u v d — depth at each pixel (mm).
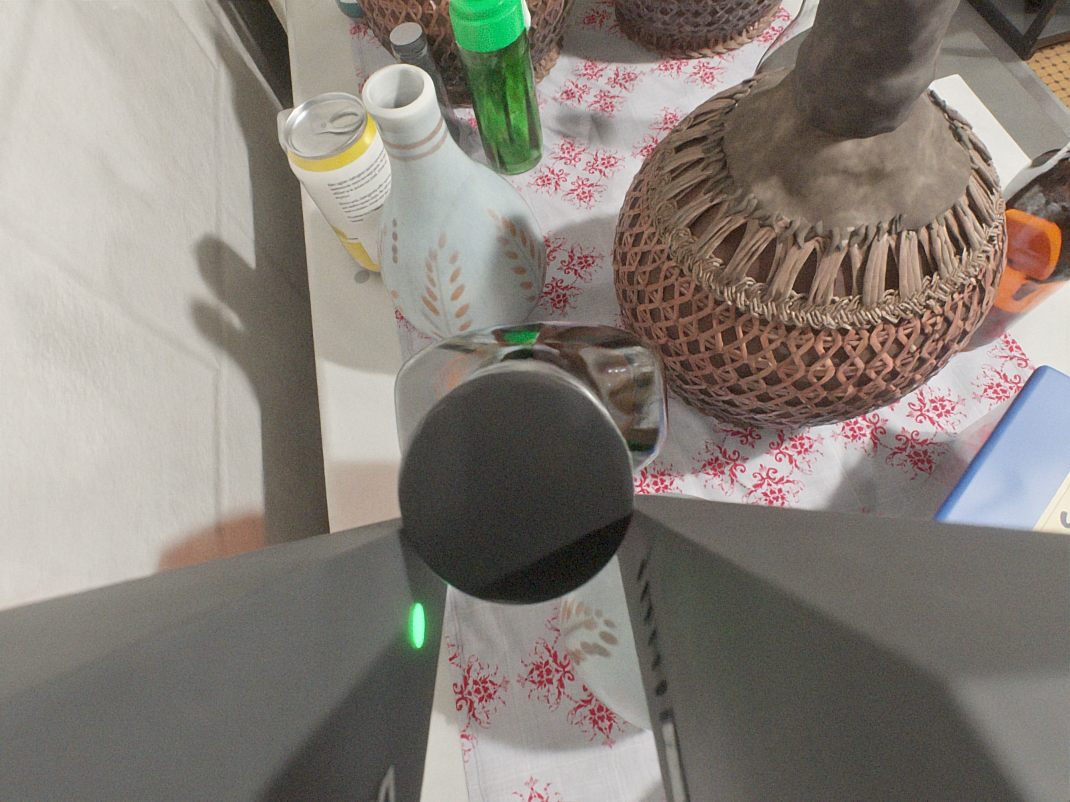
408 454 73
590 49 534
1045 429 273
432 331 370
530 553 74
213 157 599
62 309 349
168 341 442
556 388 72
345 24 604
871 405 280
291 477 577
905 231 231
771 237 242
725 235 252
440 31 437
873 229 230
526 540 74
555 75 527
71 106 406
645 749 309
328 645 50
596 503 73
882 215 231
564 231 455
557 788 308
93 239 392
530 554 74
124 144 455
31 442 304
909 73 199
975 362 367
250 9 843
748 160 247
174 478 406
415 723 75
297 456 603
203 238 535
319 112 371
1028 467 268
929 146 227
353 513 387
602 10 554
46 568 293
